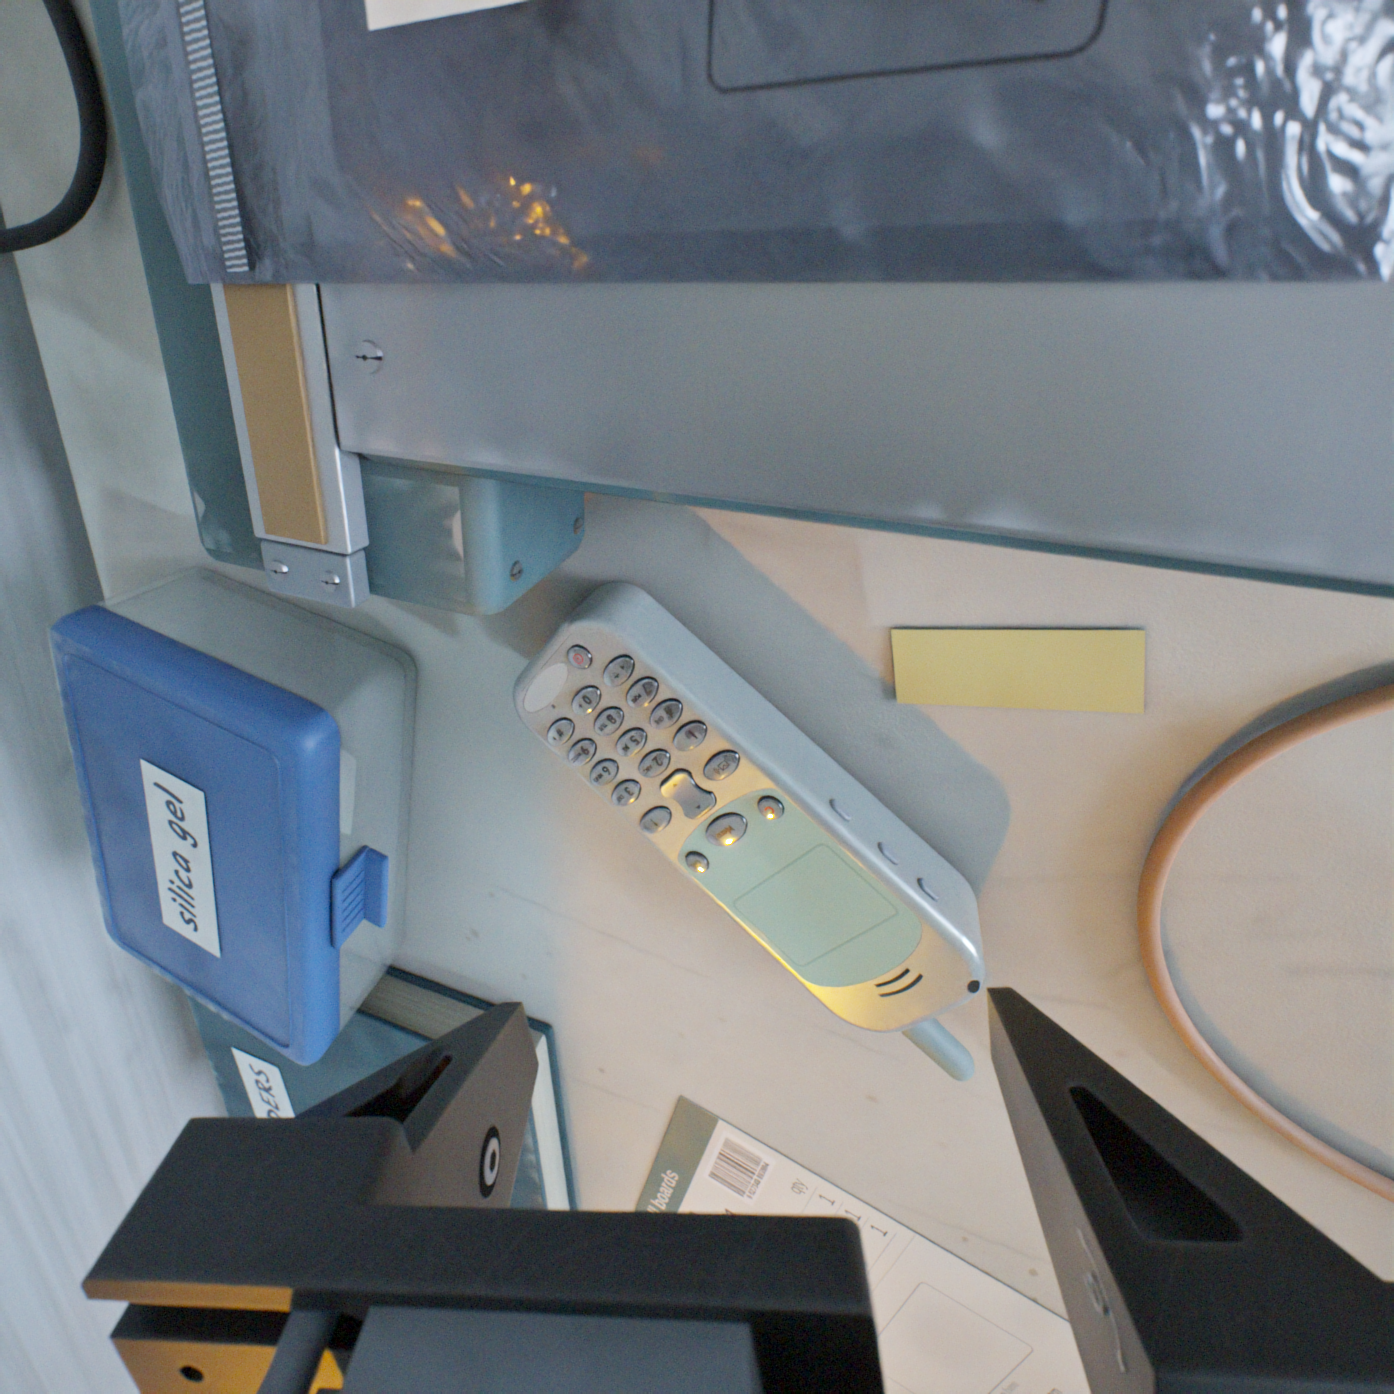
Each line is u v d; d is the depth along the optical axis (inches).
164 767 8.02
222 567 9.58
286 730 7.04
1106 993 6.61
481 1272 2.72
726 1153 9.39
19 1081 11.97
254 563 6.08
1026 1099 3.97
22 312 10.52
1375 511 2.89
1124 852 6.13
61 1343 13.35
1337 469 2.89
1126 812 6.02
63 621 8.04
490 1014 4.86
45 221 7.89
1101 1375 3.40
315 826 7.49
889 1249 8.78
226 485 5.84
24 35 7.96
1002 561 5.76
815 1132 8.66
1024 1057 4.03
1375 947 5.61
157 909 9.21
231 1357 2.98
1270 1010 6.08
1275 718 5.37
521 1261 2.73
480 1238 2.83
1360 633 5.00
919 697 6.36
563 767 8.34
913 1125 8.02
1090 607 5.62
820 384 3.56
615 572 7.21
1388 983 5.65
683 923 8.40
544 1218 2.85
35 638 11.29
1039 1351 8.35
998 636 5.93
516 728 8.43
